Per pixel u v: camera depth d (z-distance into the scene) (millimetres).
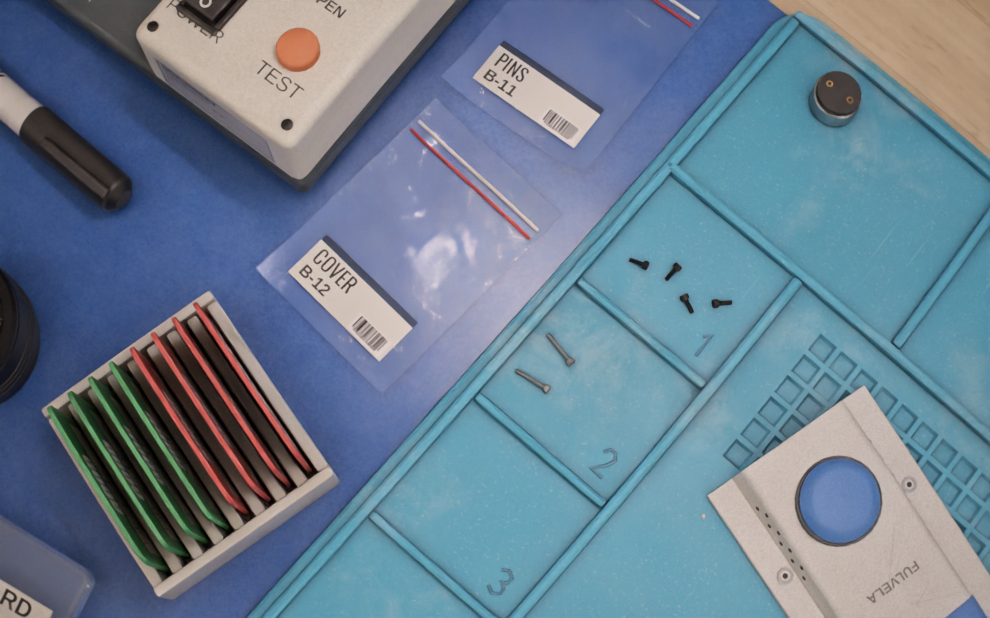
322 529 435
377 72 443
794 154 468
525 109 472
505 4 485
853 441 430
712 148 468
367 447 442
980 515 434
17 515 434
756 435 443
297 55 420
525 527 433
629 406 444
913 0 491
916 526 423
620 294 454
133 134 471
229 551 418
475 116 474
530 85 474
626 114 474
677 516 434
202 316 410
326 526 435
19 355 427
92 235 461
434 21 459
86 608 426
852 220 462
